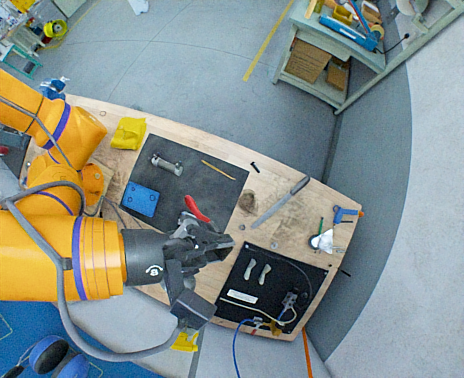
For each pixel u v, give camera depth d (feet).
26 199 0.362
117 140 2.040
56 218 0.391
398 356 0.730
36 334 0.537
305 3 2.281
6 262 0.199
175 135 2.079
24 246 0.255
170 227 2.028
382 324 1.156
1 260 0.189
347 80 4.356
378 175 2.354
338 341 1.593
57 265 0.305
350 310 1.765
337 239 2.027
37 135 0.854
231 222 2.039
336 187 3.758
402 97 1.891
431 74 1.161
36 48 5.054
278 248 2.027
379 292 1.467
